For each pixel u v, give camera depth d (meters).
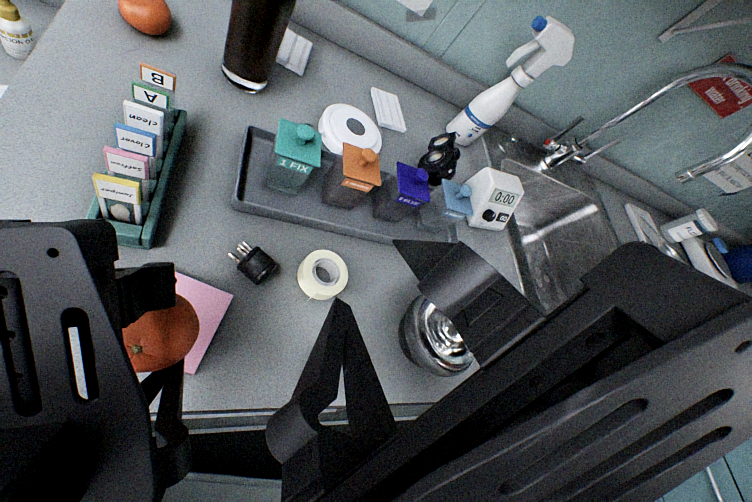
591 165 0.930
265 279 0.348
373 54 0.613
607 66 0.673
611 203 0.963
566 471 0.064
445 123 0.672
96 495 0.107
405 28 0.591
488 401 0.073
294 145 0.341
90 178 0.305
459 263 0.092
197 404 0.275
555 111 0.774
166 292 0.141
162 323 0.182
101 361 0.100
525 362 0.072
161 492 0.146
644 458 0.067
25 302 0.093
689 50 0.647
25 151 0.288
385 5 0.556
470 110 0.606
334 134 0.461
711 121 0.819
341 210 0.434
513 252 0.598
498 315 0.082
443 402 0.085
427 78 0.663
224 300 0.309
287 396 0.312
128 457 0.107
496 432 0.094
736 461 1.129
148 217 0.291
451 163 0.512
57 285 0.094
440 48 0.627
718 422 0.065
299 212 0.400
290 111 0.468
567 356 0.071
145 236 0.284
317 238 0.402
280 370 0.318
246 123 0.420
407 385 0.380
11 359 0.096
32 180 0.282
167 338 0.183
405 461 0.080
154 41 0.402
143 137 0.263
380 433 0.132
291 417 0.110
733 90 0.732
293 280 0.364
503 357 0.076
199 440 0.976
